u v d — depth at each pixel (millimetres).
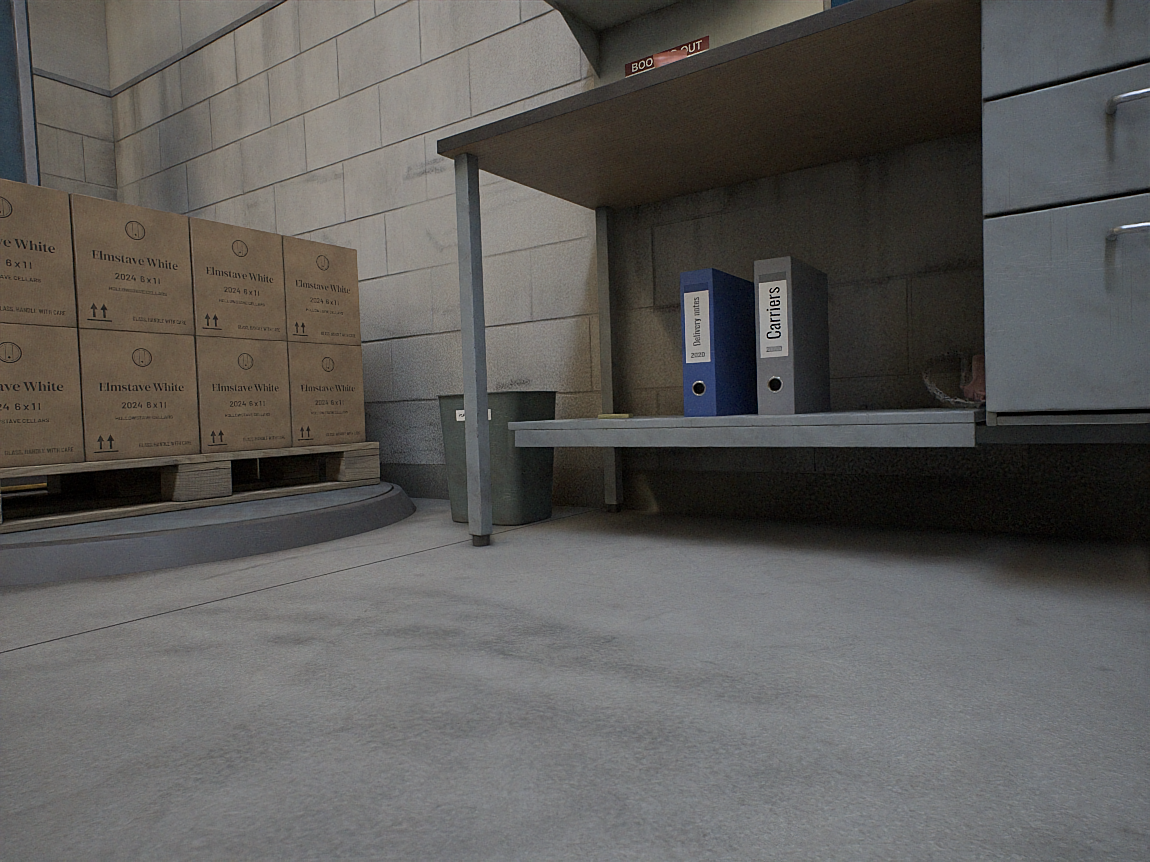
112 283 1874
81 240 1820
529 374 2426
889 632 983
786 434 1416
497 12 2439
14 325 1706
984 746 659
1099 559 1374
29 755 713
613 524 1961
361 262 2873
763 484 1987
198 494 2022
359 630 1074
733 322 1701
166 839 559
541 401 2055
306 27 2998
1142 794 577
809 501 1919
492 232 2490
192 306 2037
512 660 921
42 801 625
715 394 1607
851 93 1436
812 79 1366
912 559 1419
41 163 3666
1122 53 996
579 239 2292
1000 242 1081
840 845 520
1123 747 653
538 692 814
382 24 2749
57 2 3741
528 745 687
